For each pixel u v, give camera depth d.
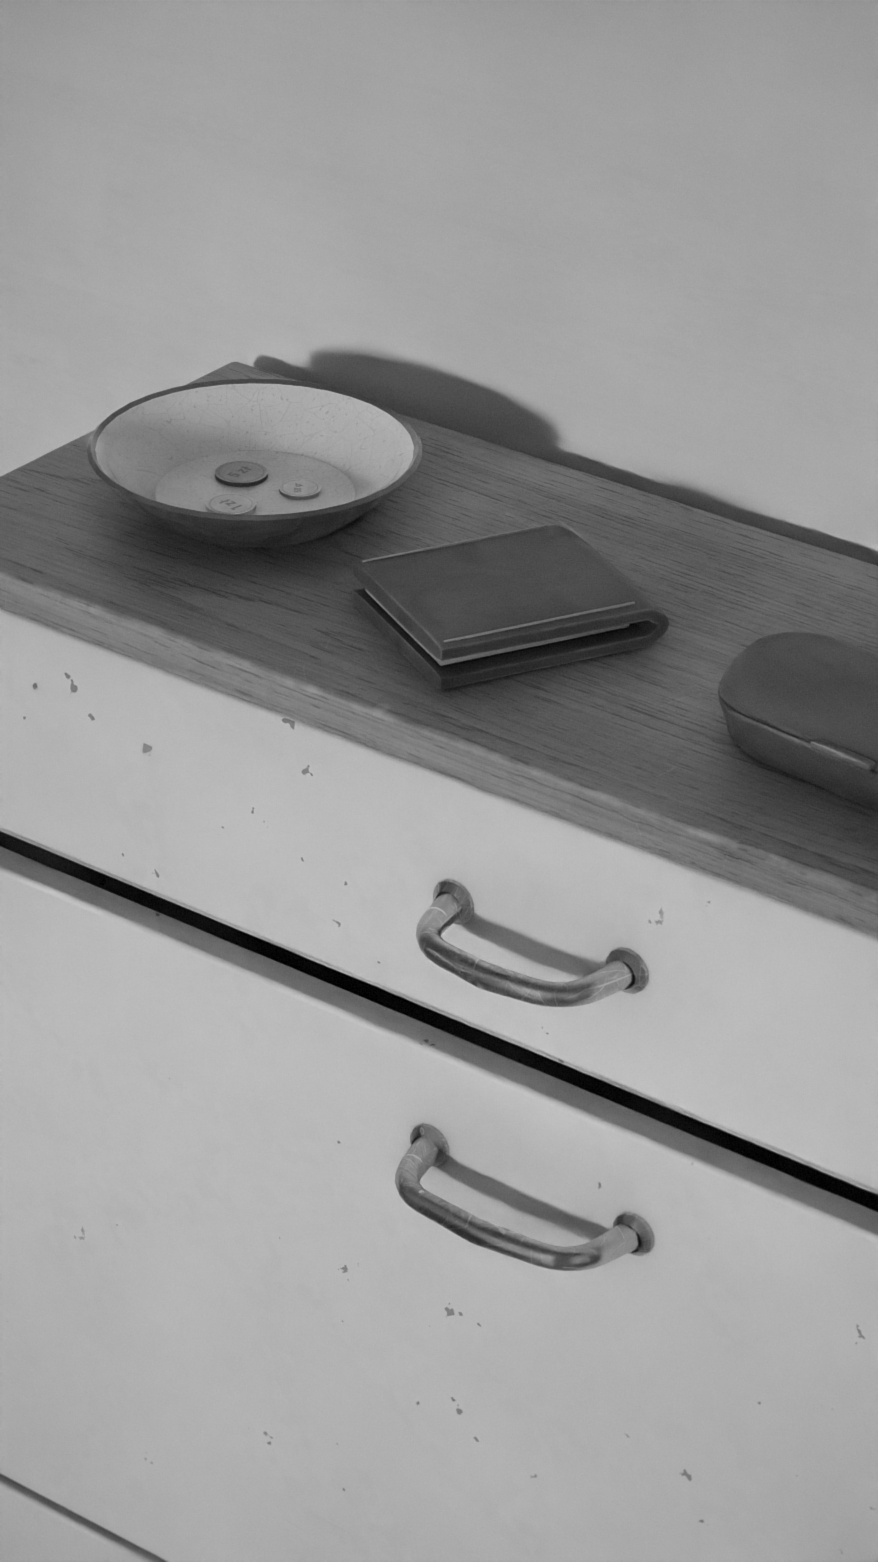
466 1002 1.684
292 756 1.688
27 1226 1.935
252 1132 1.803
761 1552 1.710
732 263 1.778
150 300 2.009
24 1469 2.020
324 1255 1.808
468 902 1.655
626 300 1.823
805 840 1.551
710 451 1.829
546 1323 1.735
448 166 1.855
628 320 1.827
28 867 1.839
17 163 2.027
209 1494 1.933
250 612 1.715
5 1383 1.999
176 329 2.006
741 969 1.580
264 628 1.702
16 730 1.790
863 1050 1.558
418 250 1.887
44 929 1.835
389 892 1.685
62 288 2.044
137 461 1.813
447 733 1.622
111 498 1.815
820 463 1.793
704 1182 1.641
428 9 1.825
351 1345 1.822
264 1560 1.928
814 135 1.724
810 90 1.715
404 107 1.857
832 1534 1.679
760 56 1.724
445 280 1.885
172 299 1.999
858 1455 1.650
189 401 1.849
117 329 2.032
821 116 1.717
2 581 1.746
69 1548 2.024
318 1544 1.897
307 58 1.881
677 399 1.828
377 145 1.877
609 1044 1.642
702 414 1.823
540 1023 1.662
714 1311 1.668
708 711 1.643
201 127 1.940
